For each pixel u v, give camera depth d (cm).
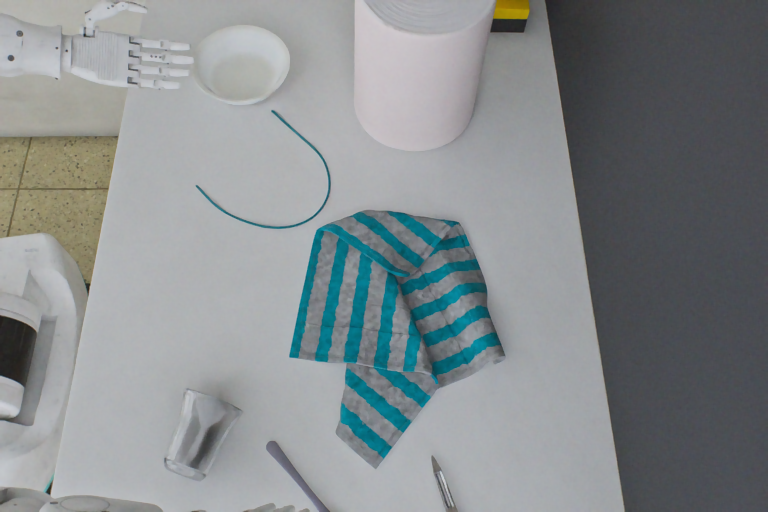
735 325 66.1
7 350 134.3
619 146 95.6
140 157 116.4
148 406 98.0
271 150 117.5
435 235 109.2
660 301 82.4
